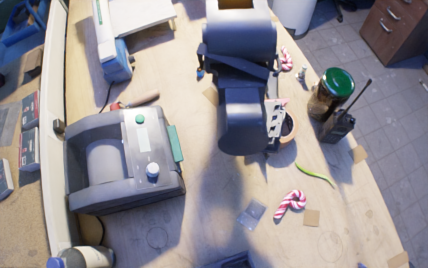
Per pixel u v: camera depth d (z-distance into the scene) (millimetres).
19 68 933
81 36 846
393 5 1353
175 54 761
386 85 1658
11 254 615
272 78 647
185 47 770
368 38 1760
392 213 1297
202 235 550
